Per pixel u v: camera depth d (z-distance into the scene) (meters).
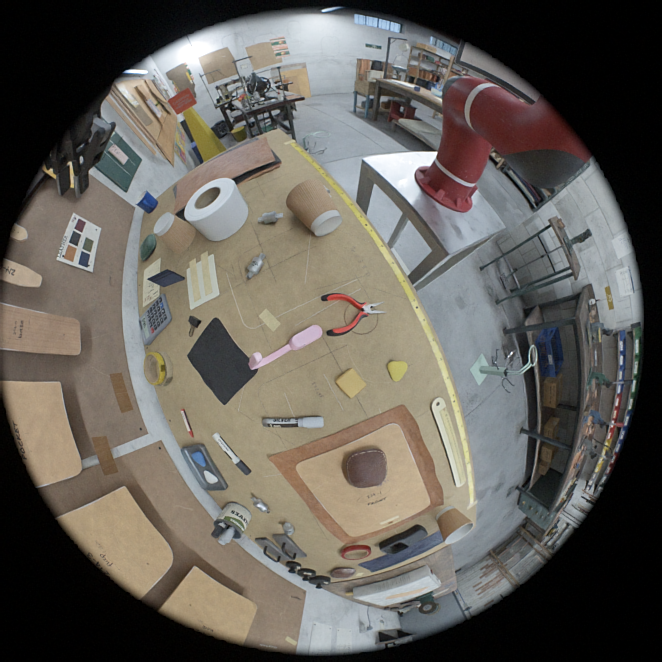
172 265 0.429
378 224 1.328
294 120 1.639
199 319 0.402
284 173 0.438
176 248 0.406
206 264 0.415
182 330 0.403
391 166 0.381
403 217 0.821
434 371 0.357
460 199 0.330
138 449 0.245
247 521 0.302
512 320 1.164
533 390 1.053
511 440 1.020
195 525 0.230
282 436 0.363
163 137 0.589
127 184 0.348
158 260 0.436
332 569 0.286
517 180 1.177
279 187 0.431
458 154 0.209
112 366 0.275
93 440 0.131
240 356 0.383
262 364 0.368
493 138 0.082
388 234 1.314
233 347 0.386
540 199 0.954
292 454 0.354
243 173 0.432
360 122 1.557
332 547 0.309
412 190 0.367
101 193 0.209
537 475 0.669
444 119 0.150
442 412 0.337
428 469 0.323
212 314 0.401
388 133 1.498
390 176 0.376
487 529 0.794
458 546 0.818
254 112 0.765
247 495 0.347
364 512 0.320
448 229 0.350
